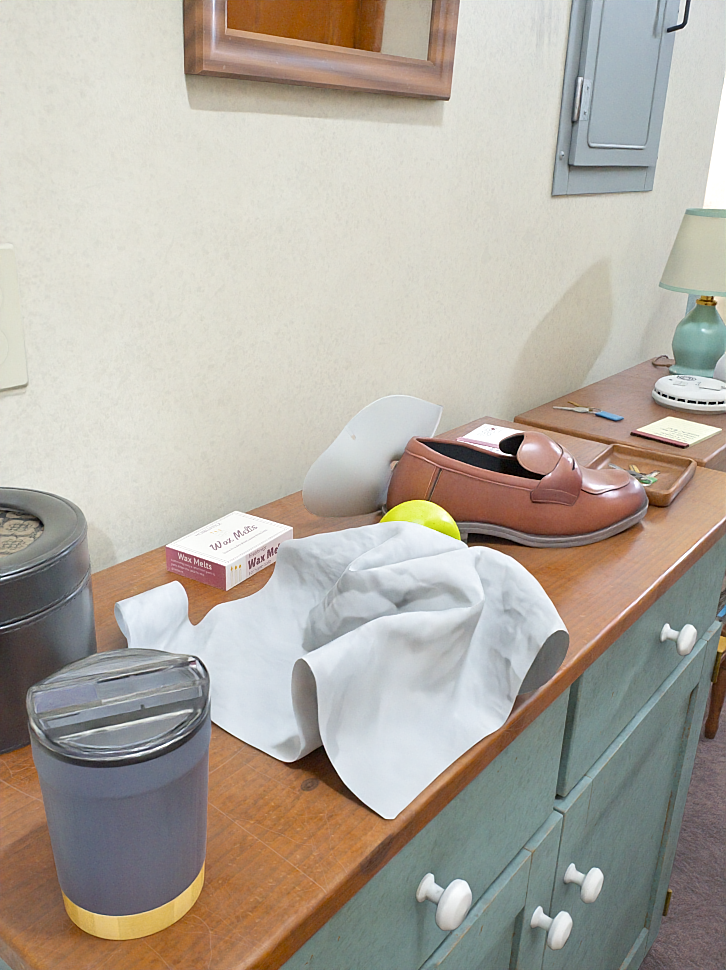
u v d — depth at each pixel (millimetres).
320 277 978
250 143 849
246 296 896
